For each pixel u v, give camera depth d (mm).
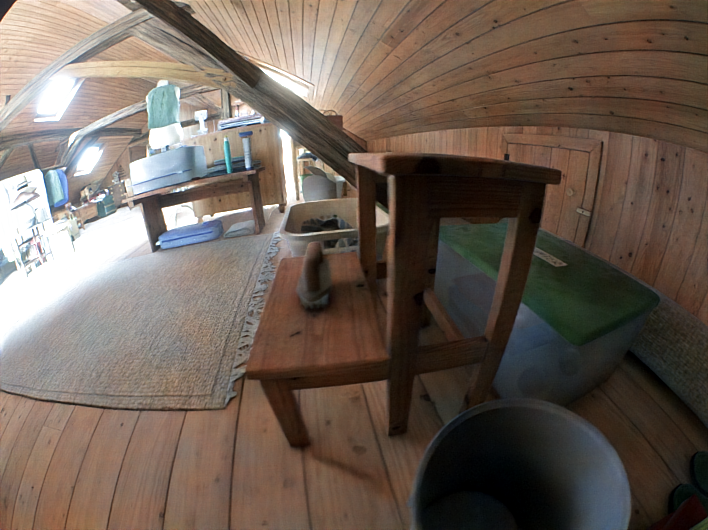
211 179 1368
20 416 274
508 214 297
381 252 919
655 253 608
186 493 331
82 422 385
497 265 529
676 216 494
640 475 278
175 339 731
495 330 386
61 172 2508
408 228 285
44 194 2157
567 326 338
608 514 132
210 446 436
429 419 517
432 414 528
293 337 388
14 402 296
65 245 1792
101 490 259
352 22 943
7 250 1383
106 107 3144
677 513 114
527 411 260
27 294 1021
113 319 811
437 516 330
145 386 544
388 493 378
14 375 383
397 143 3057
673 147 428
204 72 1319
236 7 994
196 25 873
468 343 398
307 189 1782
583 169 854
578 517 175
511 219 313
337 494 376
